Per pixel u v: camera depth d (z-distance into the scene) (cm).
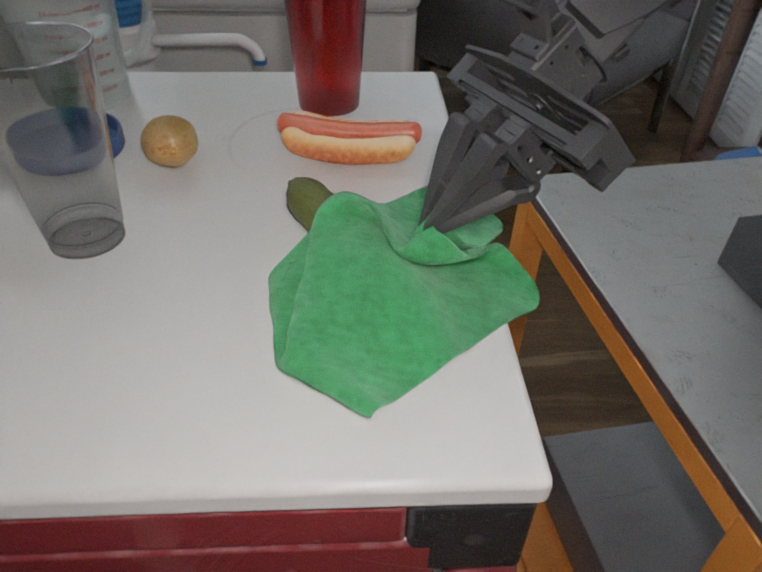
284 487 33.0
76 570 37.4
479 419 36.4
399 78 73.5
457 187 39.9
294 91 70.3
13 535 34.7
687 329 57.2
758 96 218.0
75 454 34.3
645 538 88.7
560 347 161.7
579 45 37.8
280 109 66.8
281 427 35.8
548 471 34.0
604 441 100.9
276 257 47.6
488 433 35.6
